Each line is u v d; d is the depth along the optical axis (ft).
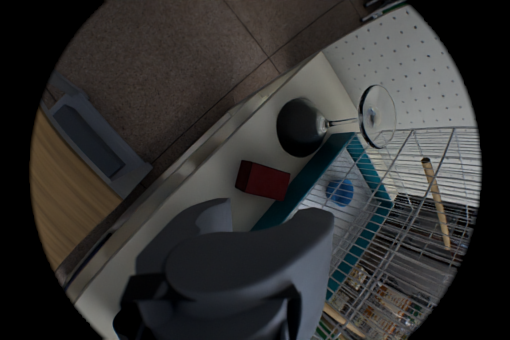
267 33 3.680
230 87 3.499
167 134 3.155
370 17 4.849
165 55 3.009
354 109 1.478
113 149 2.451
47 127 0.809
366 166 1.379
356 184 1.522
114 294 0.921
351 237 1.512
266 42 3.690
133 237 0.946
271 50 3.749
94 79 2.631
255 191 1.014
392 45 0.953
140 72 2.891
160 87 3.037
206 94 3.343
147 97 2.975
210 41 3.271
